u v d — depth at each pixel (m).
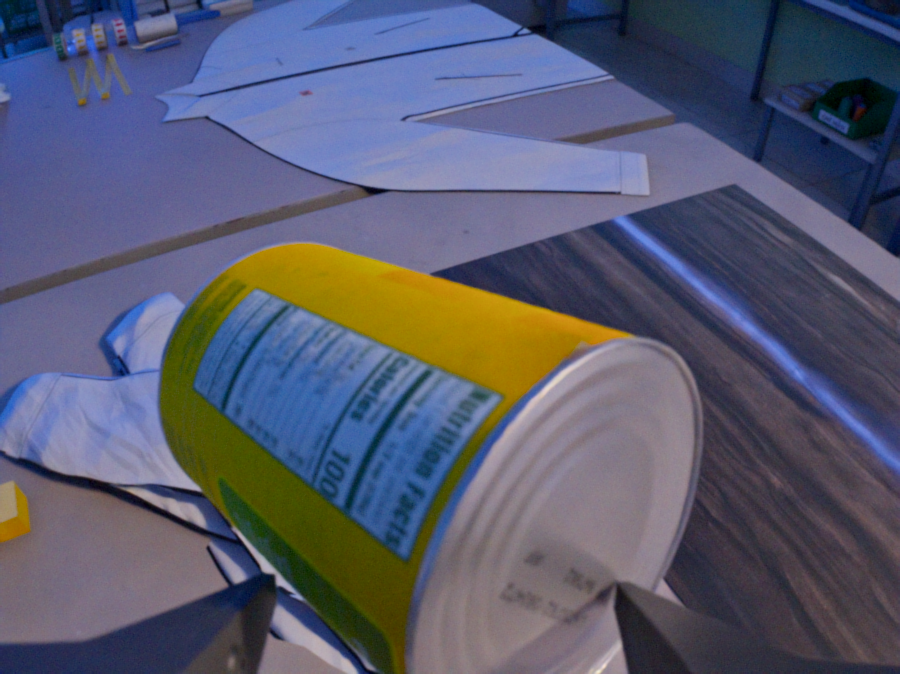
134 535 0.528
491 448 0.087
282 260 0.156
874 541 0.505
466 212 0.886
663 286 0.763
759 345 0.687
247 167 0.993
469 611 0.094
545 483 0.099
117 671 0.073
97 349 0.697
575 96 1.179
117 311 0.745
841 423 0.604
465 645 0.096
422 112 1.119
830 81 2.692
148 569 0.504
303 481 0.107
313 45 1.396
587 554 0.112
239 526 0.134
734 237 0.838
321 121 1.097
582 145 1.026
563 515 0.103
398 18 1.532
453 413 0.094
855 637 0.444
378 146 1.022
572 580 0.111
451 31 1.448
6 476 0.567
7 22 4.040
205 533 0.524
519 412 0.089
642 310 0.731
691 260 0.800
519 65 1.283
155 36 1.500
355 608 0.097
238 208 0.905
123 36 1.480
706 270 0.785
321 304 0.131
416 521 0.088
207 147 1.049
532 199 0.910
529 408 0.089
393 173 0.959
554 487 0.100
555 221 0.869
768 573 0.492
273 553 0.119
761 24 3.187
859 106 2.397
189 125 1.117
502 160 0.984
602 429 0.105
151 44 1.472
